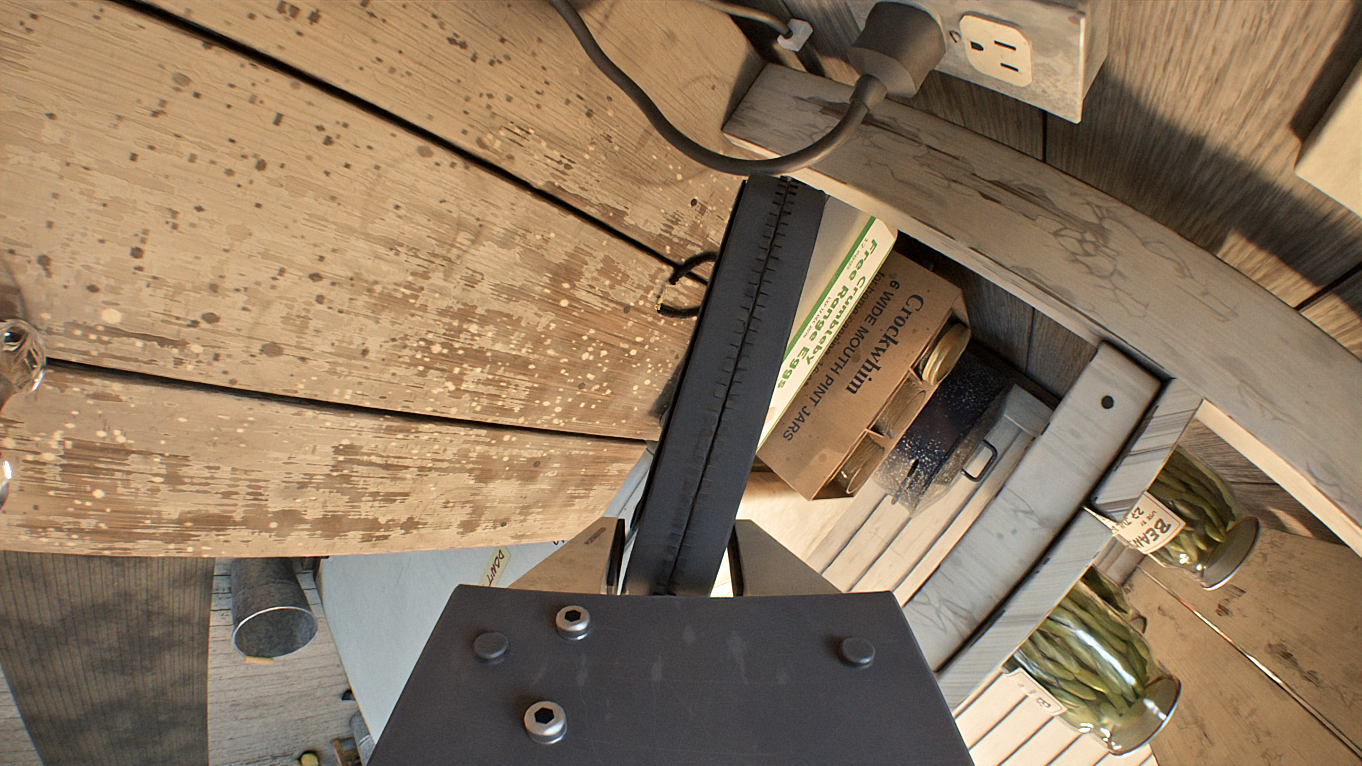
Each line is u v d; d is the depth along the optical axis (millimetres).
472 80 222
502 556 746
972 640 218
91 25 96
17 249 111
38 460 148
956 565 235
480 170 255
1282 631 278
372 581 998
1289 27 83
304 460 272
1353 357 130
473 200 262
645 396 472
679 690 74
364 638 1006
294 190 194
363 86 190
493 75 227
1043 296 227
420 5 184
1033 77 160
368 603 1003
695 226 388
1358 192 92
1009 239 232
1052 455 217
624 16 250
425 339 290
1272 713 228
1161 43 132
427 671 72
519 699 70
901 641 83
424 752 59
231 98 153
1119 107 182
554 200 313
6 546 142
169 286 172
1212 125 145
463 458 365
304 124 181
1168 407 182
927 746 62
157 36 118
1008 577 220
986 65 172
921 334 544
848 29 282
